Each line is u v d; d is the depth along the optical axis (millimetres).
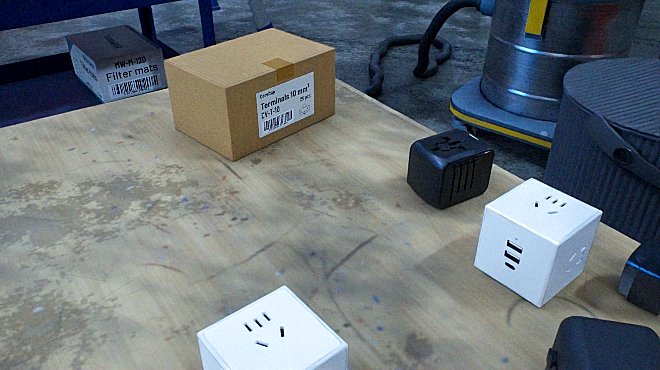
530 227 395
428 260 458
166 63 600
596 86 844
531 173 1283
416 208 520
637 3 1128
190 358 374
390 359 374
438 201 507
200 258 459
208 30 1341
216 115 573
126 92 1408
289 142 626
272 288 430
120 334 391
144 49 1401
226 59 606
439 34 2120
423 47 1537
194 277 440
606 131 746
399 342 386
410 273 445
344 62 1868
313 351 301
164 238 480
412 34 2118
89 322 400
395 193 541
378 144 623
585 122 790
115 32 1511
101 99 1396
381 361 372
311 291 427
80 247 470
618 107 783
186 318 403
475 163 503
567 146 840
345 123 666
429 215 511
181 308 412
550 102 1219
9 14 1073
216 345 304
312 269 448
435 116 1529
